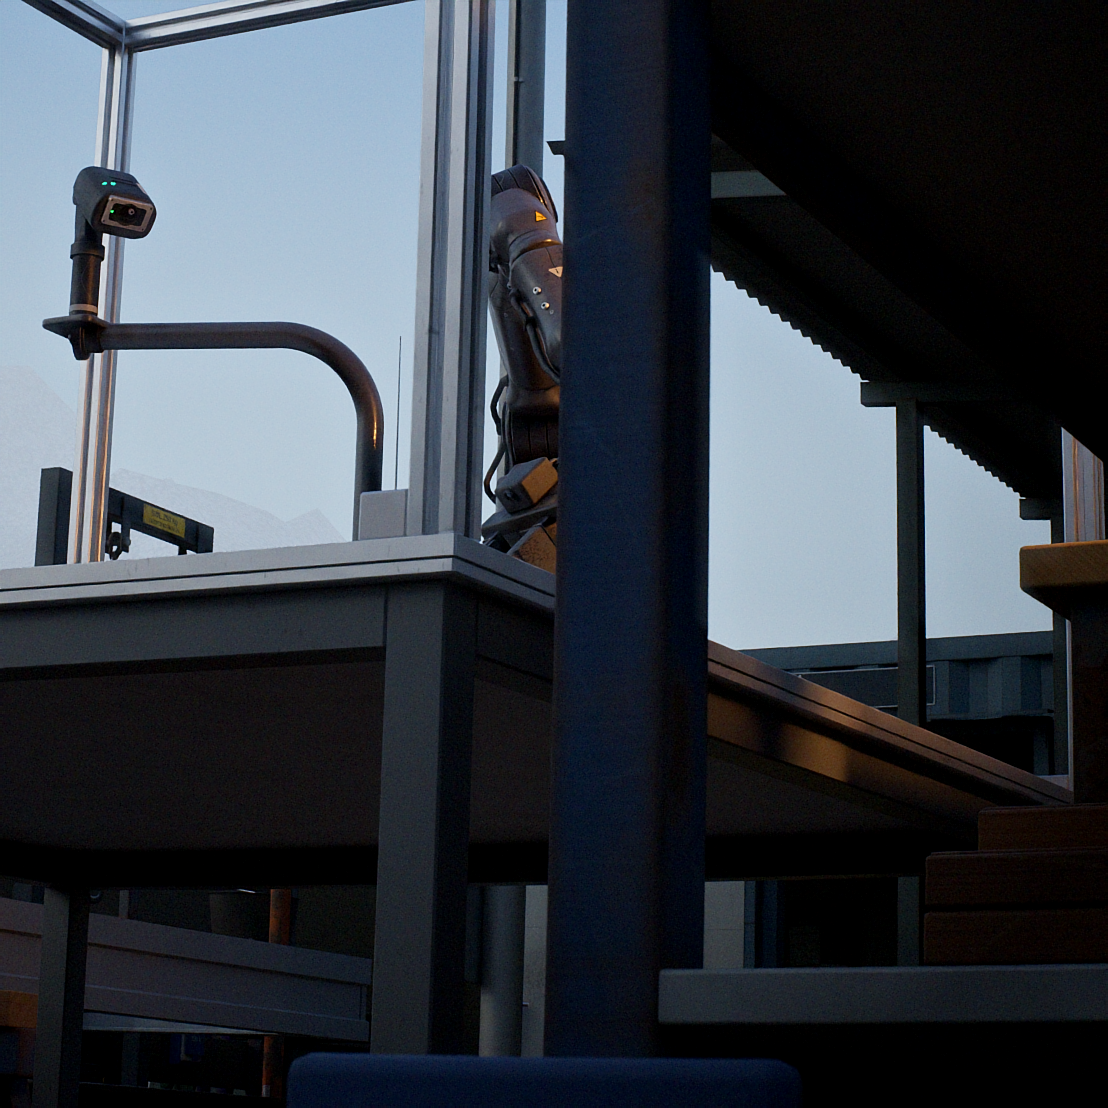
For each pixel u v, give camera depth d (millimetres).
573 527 947
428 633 1511
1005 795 2279
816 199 1179
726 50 1099
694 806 928
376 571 1525
